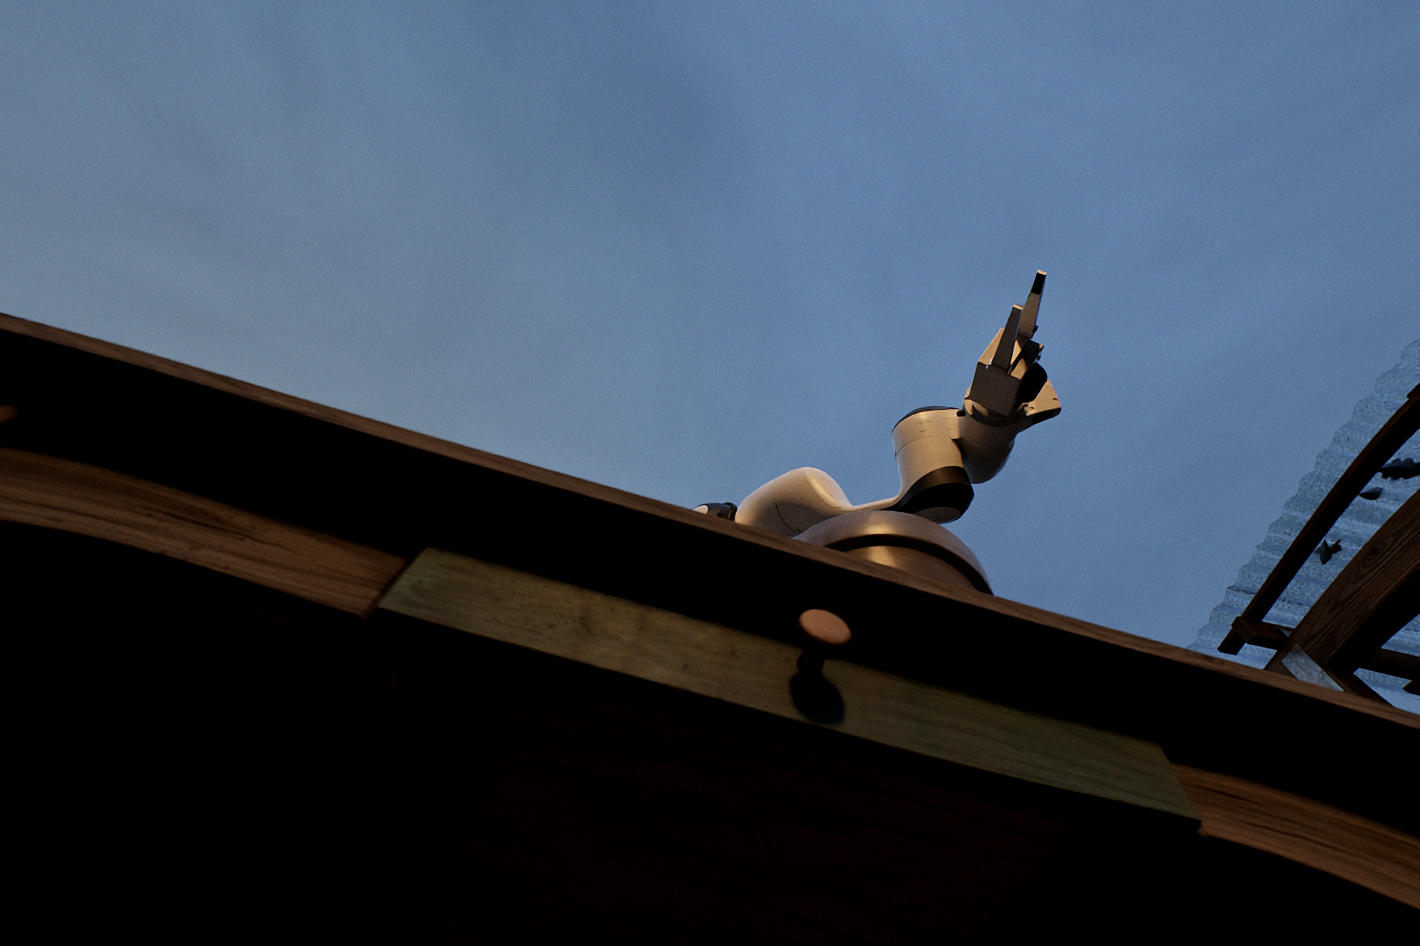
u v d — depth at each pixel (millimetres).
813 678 470
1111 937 667
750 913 530
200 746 639
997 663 534
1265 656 2282
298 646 577
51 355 480
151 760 651
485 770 484
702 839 498
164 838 698
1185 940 659
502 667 428
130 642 590
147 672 603
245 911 689
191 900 689
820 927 532
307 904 706
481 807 500
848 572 511
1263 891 631
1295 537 2081
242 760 643
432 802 482
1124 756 485
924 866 495
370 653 431
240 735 629
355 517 494
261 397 492
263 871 713
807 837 490
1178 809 453
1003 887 500
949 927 524
